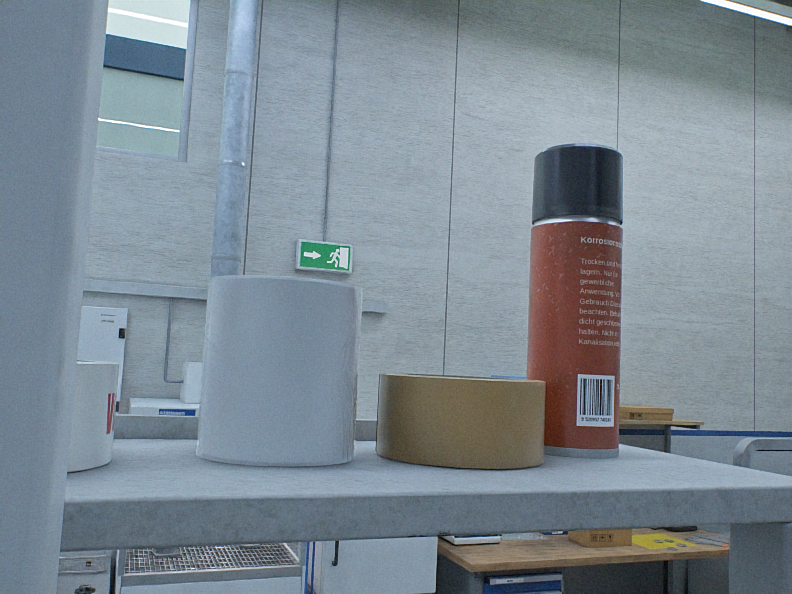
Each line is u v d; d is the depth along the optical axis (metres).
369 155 4.382
